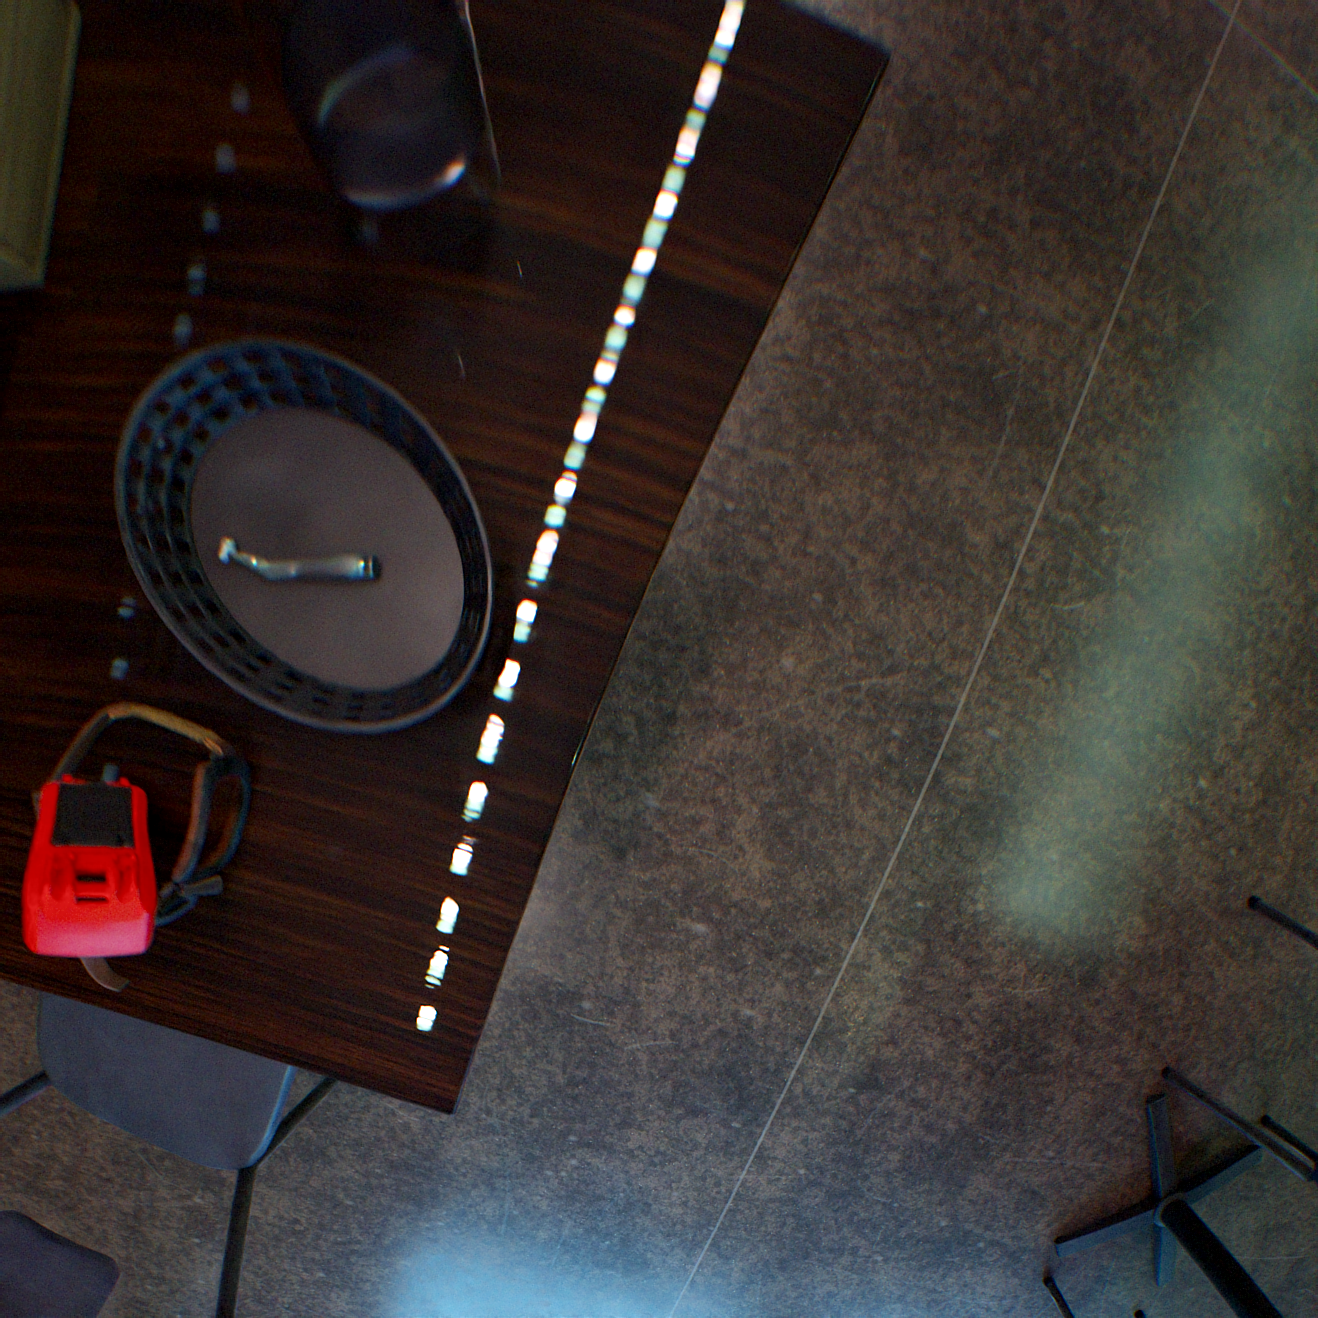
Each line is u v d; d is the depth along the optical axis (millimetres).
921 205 385
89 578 293
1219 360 426
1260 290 336
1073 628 772
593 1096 1362
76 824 335
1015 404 562
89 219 143
